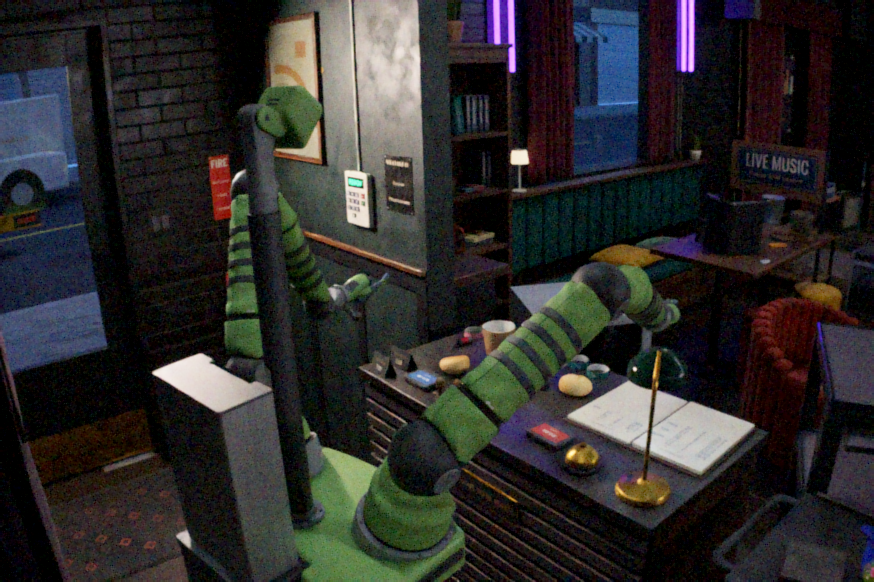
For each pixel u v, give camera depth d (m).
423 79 2.177
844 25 6.922
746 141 5.389
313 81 2.674
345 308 1.787
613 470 1.565
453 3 3.485
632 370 1.453
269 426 1.009
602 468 1.576
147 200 2.969
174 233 3.086
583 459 1.547
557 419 1.811
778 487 2.874
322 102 2.670
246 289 1.373
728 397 3.739
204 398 0.978
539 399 1.923
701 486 1.473
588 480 1.534
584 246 4.780
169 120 2.945
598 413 1.798
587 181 4.581
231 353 1.377
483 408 1.058
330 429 3.275
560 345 1.088
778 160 5.195
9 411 1.665
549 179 4.401
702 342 4.495
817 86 6.721
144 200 2.960
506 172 3.871
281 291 1.081
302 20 2.644
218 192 3.174
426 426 1.068
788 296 5.268
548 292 2.977
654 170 5.038
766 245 3.982
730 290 5.446
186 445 1.048
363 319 2.771
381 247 2.563
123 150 2.847
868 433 1.526
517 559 1.755
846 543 1.327
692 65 5.266
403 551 1.109
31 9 2.445
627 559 1.433
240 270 1.384
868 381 1.602
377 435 2.201
